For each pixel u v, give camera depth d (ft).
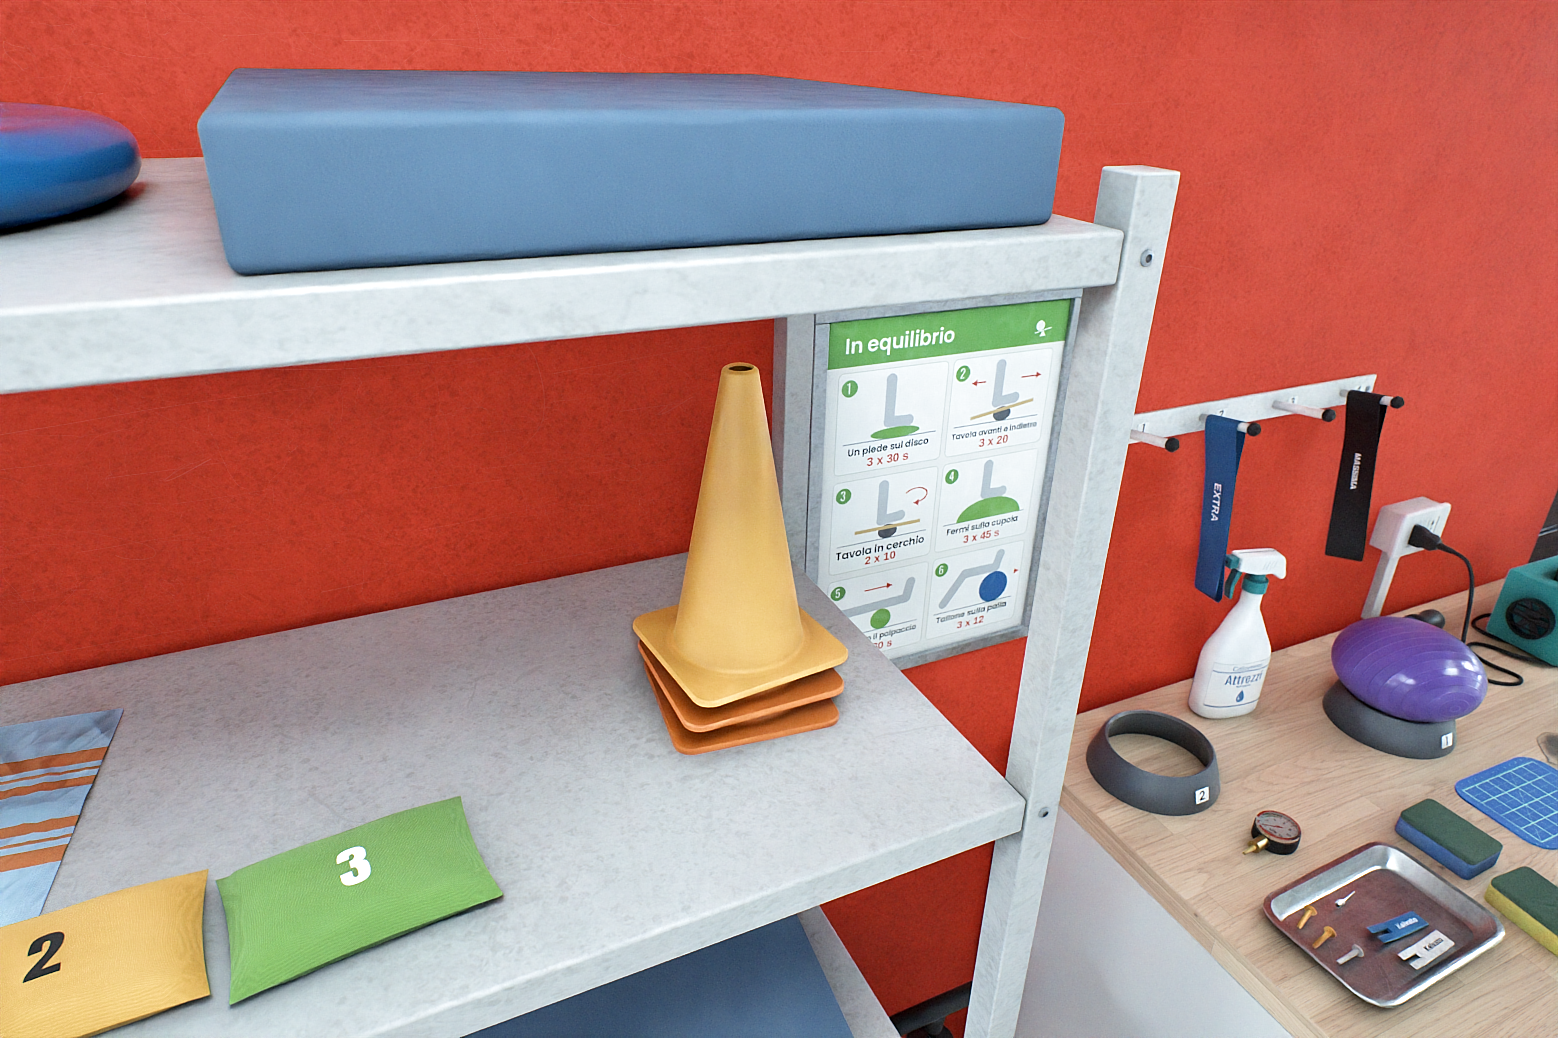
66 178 1.478
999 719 4.596
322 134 1.207
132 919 1.824
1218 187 3.840
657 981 3.145
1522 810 4.227
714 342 3.171
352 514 2.889
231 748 2.386
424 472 2.931
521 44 2.579
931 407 3.641
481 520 3.072
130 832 2.132
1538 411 5.579
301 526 2.839
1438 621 5.438
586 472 3.161
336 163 1.226
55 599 2.636
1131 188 1.702
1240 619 4.570
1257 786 4.335
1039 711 2.198
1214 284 4.047
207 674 2.653
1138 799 4.181
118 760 2.337
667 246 1.463
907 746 2.460
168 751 2.370
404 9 2.435
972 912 5.155
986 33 3.144
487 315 1.308
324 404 2.731
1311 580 5.270
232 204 1.196
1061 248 1.679
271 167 1.198
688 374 3.177
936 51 3.094
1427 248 4.552
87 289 1.165
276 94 1.443
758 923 2.056
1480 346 5.064
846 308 1.544
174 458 2.622
